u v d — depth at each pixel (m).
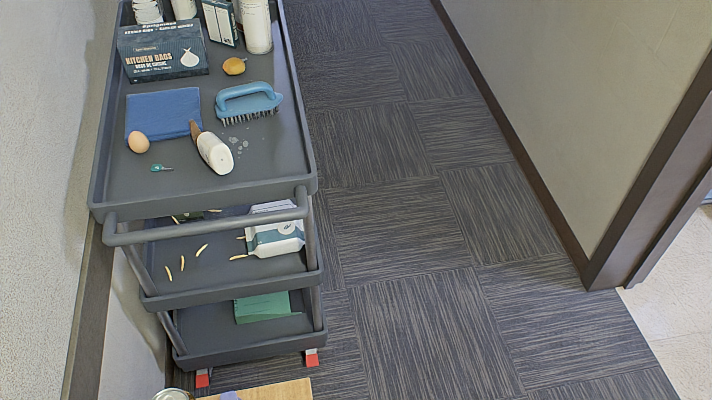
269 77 1.431
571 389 1.790
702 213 2.285
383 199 2.321
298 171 1.209
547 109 2.149
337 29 3.171
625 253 1.863
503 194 2.345
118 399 1.269
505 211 2.283
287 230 1.475
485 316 1.962
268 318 1.732
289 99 1.372
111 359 1.261
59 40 1.226
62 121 1.174
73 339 1.048
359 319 1.950
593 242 1.962
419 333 1.916
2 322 0.824
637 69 1.599
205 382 1.686
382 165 2.453
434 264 2.107
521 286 2.045
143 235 1.059
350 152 2.506
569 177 2.060
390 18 3.253
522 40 2.274
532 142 2.314
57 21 1.231
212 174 1.201
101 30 1.565
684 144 1.472
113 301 1.332
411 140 2.562
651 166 1.581
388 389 1.785
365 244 2.166
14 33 1.006
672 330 1.933
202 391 1.776
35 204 0.989
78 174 1.222
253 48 1.485
